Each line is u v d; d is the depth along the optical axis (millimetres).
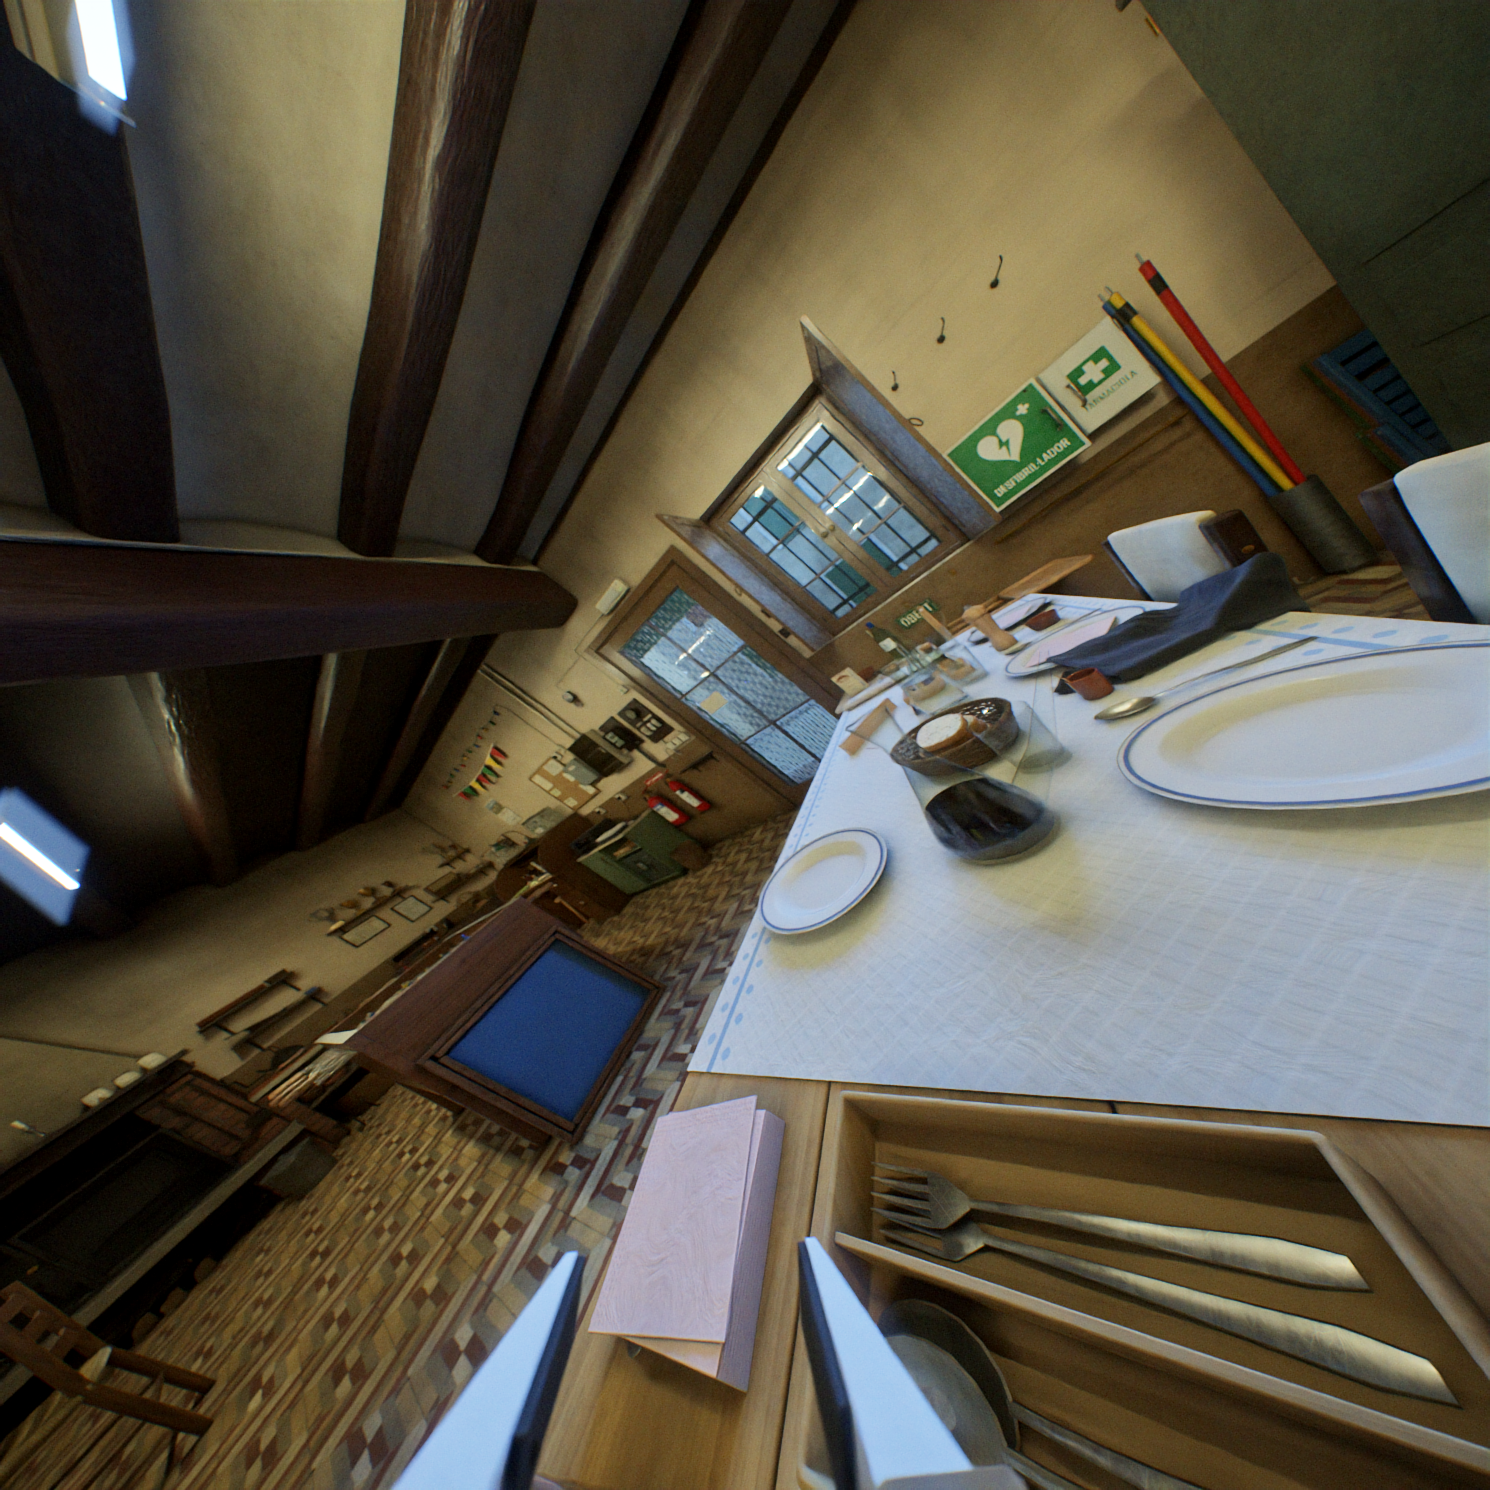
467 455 1783
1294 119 853
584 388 1675
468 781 4333
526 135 1100
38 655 1017
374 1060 1398
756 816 3295
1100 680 552
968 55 1169
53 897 2381
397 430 1374
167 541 1247
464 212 1036
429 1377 1024
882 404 1369
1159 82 1110
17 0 572
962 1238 207
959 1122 241
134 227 785
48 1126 2432
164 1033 3158
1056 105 1173
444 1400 952
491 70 876
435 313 1171
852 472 1888
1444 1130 157
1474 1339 111
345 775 3783
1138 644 594
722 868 2965
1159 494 1562
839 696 2444
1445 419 1057
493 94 906
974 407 1576
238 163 879
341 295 1114
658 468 2034
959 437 1638
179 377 1078
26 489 1063
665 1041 1611
